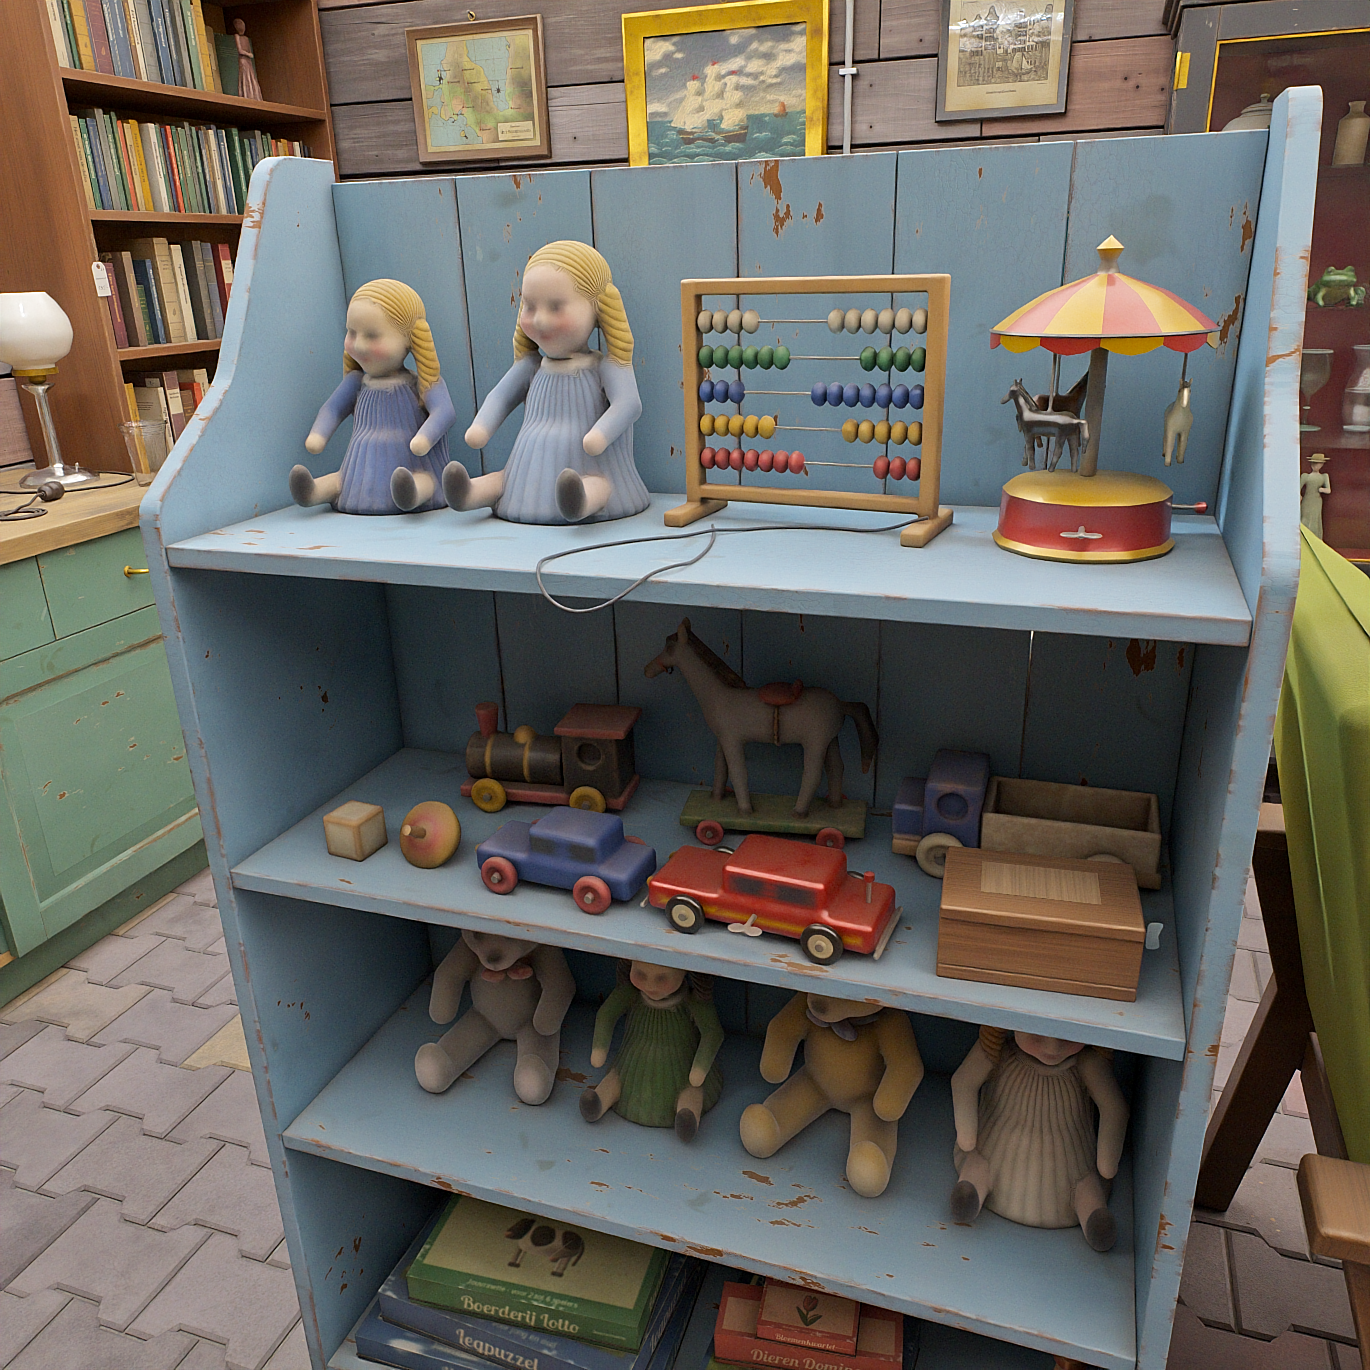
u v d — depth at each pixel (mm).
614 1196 1039
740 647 1089
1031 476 841
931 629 1020
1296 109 730
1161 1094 885
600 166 2854
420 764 1224
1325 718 784
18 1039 1944
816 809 1047
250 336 982
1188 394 750
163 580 922
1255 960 2061
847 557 817
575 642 1149
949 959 832
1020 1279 944
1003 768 1043
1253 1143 1477
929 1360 1226
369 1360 1244
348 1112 1152
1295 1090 1742
